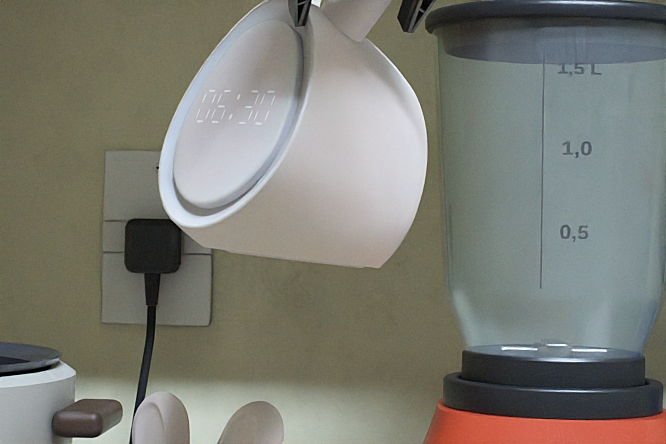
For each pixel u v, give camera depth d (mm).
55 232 1183
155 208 1170
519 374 933
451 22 940
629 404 927
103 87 1182
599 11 902
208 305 1168
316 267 1174
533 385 929
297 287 1174
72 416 904
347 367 1172
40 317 1184
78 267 1182
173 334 1179
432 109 1169
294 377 1174
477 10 922
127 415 1181
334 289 1173
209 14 1178
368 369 1172
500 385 930
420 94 1170
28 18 1185
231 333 1177
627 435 915
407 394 1170
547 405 917
